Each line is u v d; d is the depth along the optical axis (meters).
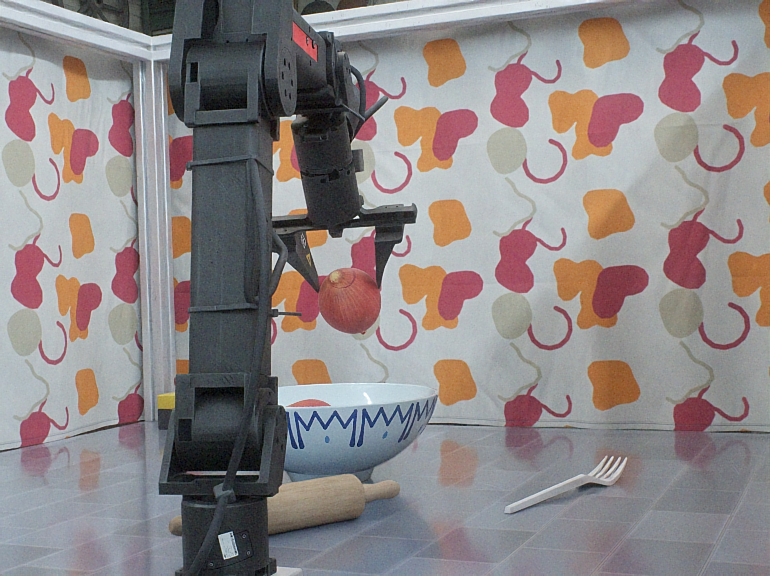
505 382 1.621
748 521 0.967
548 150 1.603
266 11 0.826
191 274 0.804
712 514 0.999
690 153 1.515
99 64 1.777
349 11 1.663
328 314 1.196
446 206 1.673
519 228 1.614
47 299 1.624
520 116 1.613
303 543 0.935
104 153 1.784
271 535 0.969
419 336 1.691
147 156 1.825
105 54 1.748
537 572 0.821
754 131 1.493
